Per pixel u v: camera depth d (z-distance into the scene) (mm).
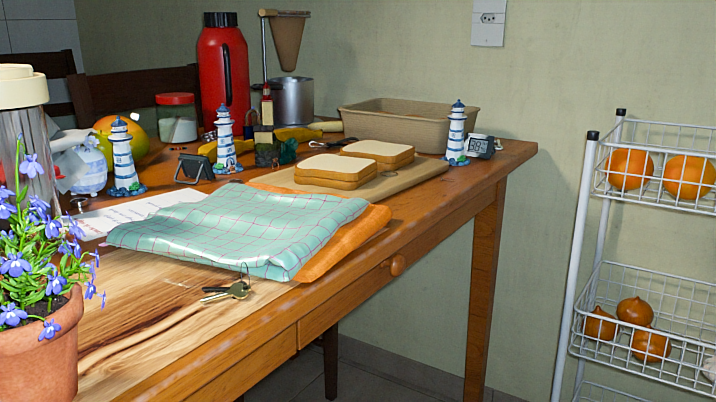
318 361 1752
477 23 1265
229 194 816
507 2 1227
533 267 1360
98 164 851
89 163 840
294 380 1661
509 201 1348
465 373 1411
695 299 1183
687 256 1169
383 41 1415
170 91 1437
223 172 986
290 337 660
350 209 706
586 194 941
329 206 752
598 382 1349
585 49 1168
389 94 1446
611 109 1172
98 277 602
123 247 647
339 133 1326
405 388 1629
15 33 1902
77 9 2049
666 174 910
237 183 850
